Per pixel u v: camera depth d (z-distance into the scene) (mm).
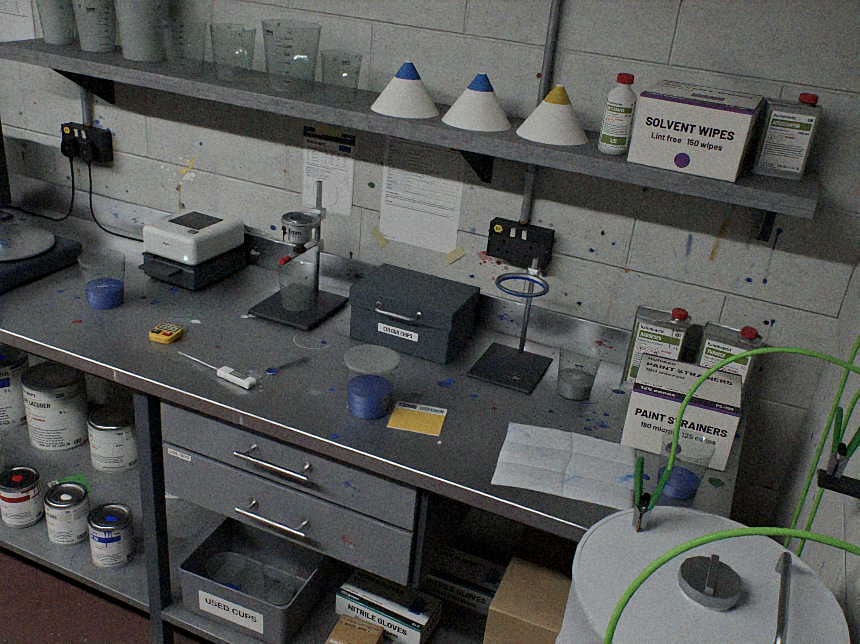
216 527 2166
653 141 1561
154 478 1906
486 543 2368
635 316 1807
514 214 1961
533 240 1920
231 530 2240
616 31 1719
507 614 1773
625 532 954
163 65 2041
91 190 2397
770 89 1644
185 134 2259
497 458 1583
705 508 1502
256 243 2269
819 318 1769
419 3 1864
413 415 1688
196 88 1910
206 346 1870
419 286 1947
